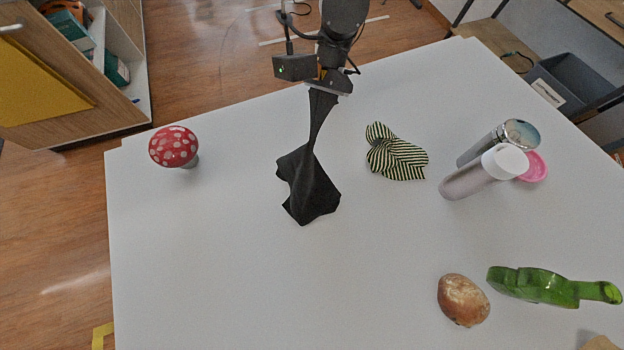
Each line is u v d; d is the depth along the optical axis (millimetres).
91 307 1124
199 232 547
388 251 537
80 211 1328
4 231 1271
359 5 258
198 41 1990
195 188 595
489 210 585
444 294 470
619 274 525
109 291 1155
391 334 467
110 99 1260
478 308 439
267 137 668
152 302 483
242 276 508
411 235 554
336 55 330
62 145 1452
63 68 1045
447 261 530
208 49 1949
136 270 508
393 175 617
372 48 1997
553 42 1456
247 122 689
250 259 523
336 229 556
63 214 1318
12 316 1102
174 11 2168
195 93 1733
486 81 785
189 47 1955
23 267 1195
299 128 684
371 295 497
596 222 577
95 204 1347
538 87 1306
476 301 440
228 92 1744
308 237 547
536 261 534
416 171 624
